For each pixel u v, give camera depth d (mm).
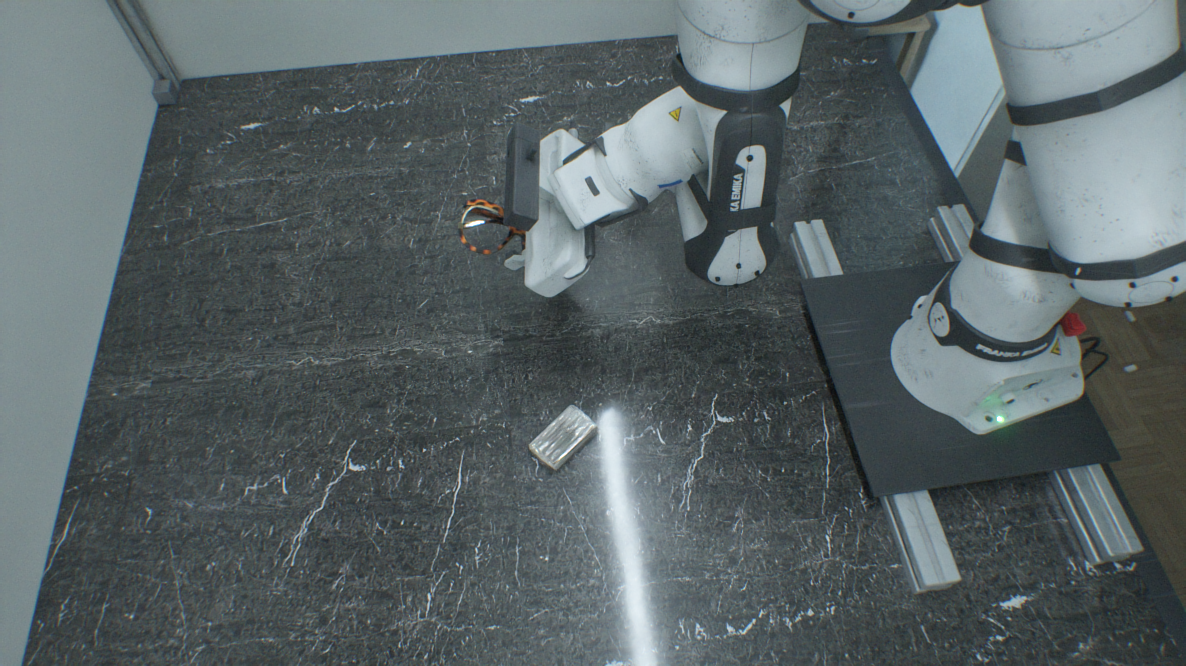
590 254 798
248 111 1203
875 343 924
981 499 866
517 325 989
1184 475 1670
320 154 1153
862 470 885
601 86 1240
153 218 1083
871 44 1310
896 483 828
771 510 858
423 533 841
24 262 843
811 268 994
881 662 772
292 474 876
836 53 1291
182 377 944
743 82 610
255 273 1031
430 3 1196
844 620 794
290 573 816
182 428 906
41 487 827
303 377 945
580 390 939
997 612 799
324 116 1198
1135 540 801
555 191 761
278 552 828
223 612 793
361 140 1170
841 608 801
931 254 1058
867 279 976
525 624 790
